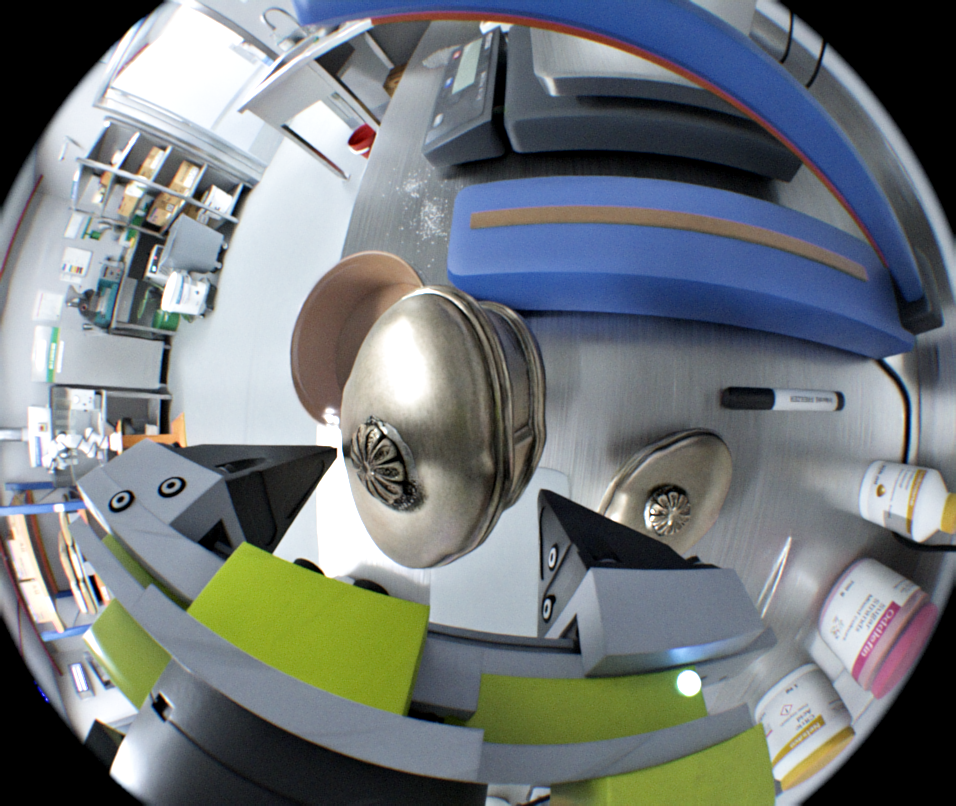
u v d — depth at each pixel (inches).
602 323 8.87
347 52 28.58
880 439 4.50
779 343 6.71
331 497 12.34
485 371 3.22
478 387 3.15
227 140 55.15
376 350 3.59
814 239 3.92
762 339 6.96
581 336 9.10
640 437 8.45
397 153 11.84
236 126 55.16
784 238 4.27
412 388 3.31
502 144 9.08
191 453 2.66
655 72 3.99
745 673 6.05
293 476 3.63
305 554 59.94
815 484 6.00
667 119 5.69
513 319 4.27
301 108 33.20
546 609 2.82
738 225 4.77
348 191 58.60
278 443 62.73
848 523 5.07
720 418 7.55
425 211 11.10
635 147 7.41
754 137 4.50
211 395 76.73
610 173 8.60
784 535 6.38
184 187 54.41
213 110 43.19
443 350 3.12
